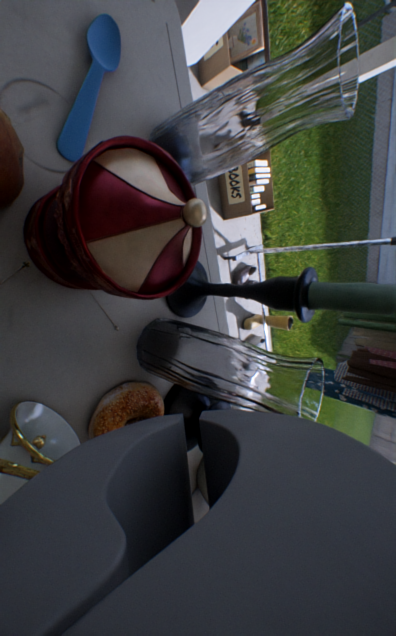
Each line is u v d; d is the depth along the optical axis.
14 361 0.212
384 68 1.156
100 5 0.234
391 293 0.187
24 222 0.206
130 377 0.305
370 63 1.147
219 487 0.066
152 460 0.062
